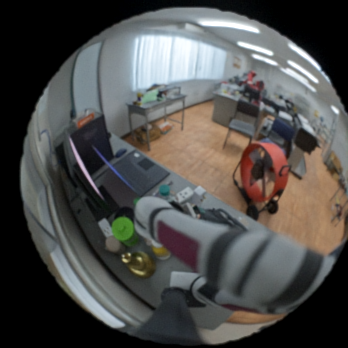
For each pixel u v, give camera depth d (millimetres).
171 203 304
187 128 2768
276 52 1751
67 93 880
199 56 2459
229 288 61
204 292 218
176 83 2665
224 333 224
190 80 2841
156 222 163
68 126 607
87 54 627
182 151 2244
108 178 813
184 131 2676
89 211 635
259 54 3253
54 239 209
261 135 2967
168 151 2221
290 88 5052
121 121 2139
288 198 1750
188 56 2228
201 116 3253
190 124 2901
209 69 3095
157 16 582
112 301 198
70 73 637
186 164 2050
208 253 86
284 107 2100
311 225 1390
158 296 402
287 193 1816
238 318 632
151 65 1768
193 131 2702
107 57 1031
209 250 86
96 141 725
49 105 638
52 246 184
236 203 1661
